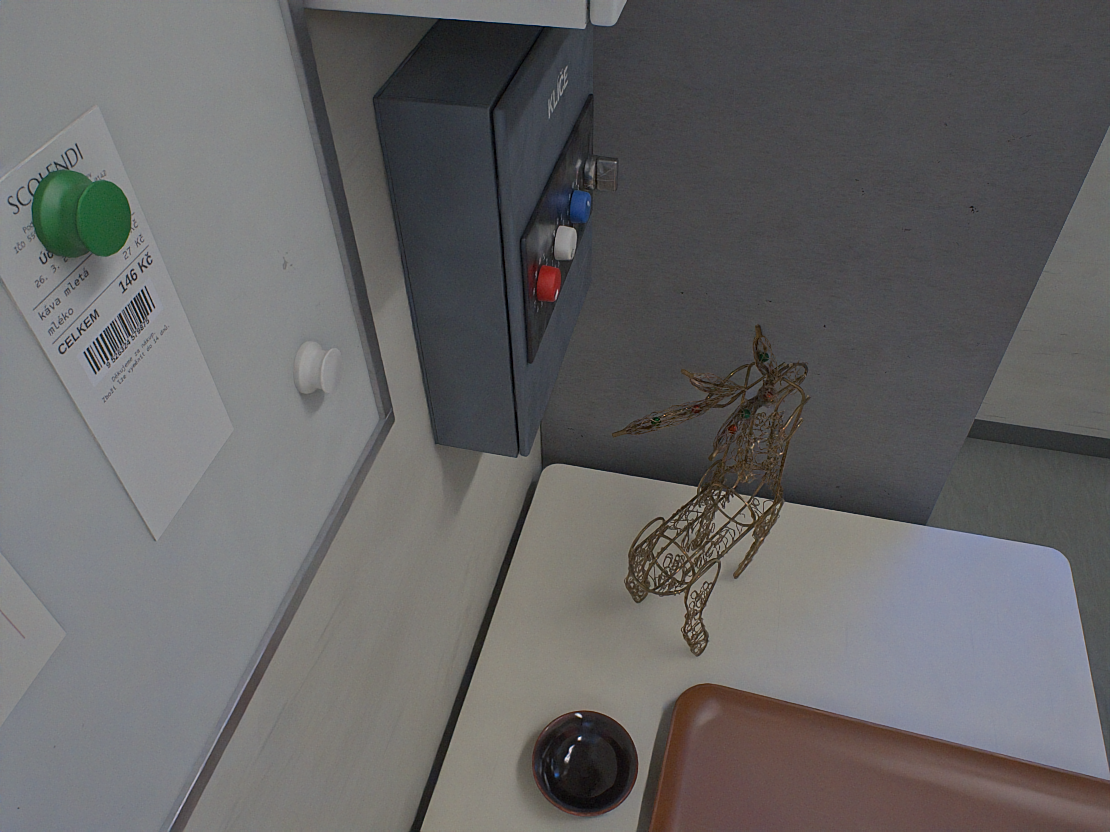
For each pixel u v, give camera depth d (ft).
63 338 0.857
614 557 3.002
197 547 1.149
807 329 2.728
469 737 2.571
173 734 1.163
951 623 2.791
